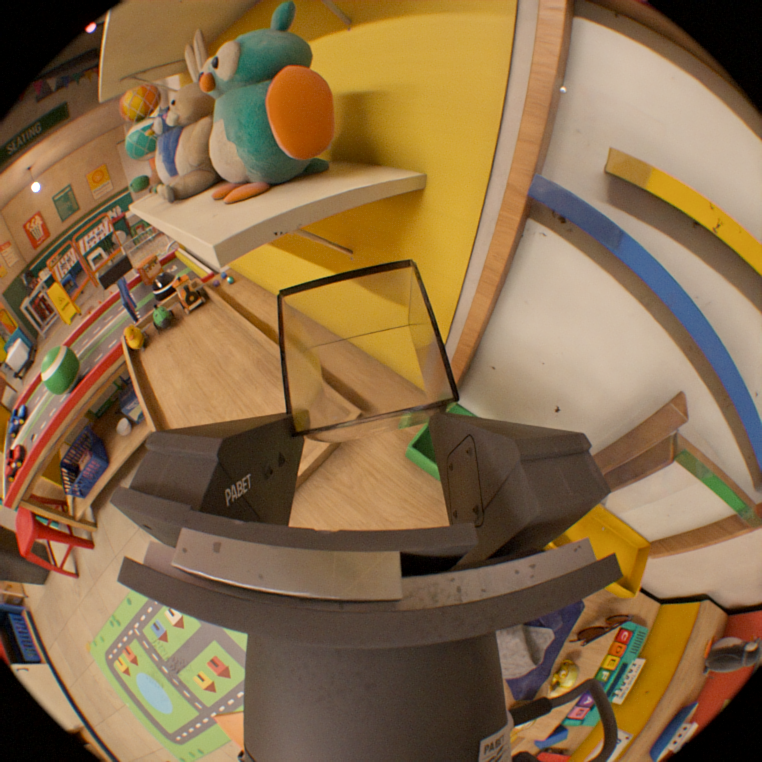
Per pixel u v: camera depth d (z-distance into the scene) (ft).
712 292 0.298
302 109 0.388
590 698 0.602
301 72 0.308
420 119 0.577
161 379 1.653
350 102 0.623
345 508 1.297
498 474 0.214
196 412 1.519
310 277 1.677
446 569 0.165
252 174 0.546
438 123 0.561
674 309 0.370
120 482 3.148
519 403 1.175
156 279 2.522
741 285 0.198
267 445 0.277
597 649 0.694
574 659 0.697
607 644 0.693
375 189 0.630
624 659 0.735
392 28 0.291
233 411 1.542
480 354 1.154
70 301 5.386
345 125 0.724
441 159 0.665
